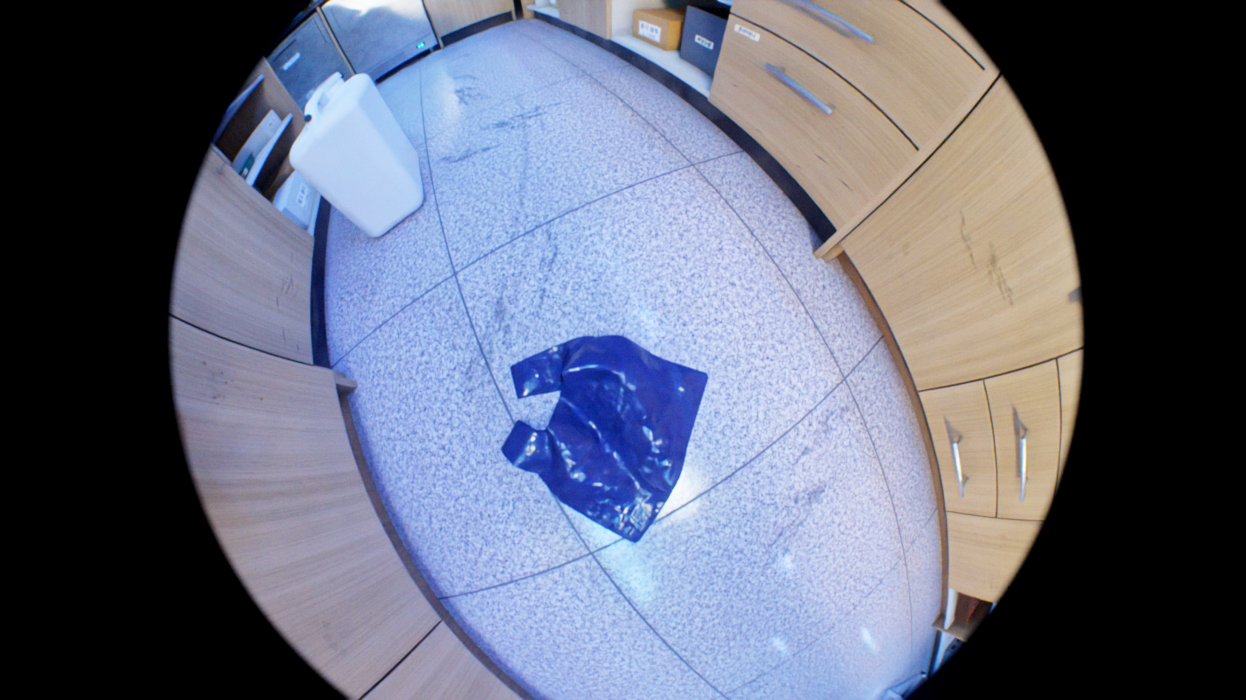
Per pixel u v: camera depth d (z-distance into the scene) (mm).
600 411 459
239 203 157
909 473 440
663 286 541
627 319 523
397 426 457
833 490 442
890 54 148
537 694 286
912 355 402
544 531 423
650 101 705
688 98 692
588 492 426
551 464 447
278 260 308
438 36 860
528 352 504
